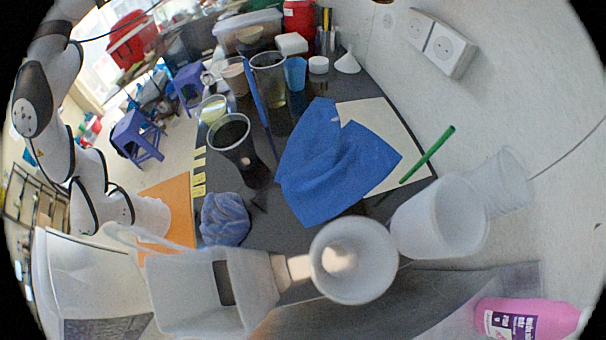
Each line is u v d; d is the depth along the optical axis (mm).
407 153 434
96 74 1296
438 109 340
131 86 2170
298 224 365
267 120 484
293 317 452
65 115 898
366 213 372
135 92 1540
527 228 151
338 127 444
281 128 470
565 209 69
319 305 527
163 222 490
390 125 473
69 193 154
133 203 366
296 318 438
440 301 241
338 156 428
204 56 1722
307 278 318
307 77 570
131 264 842
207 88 575
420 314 234
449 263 388
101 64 1334
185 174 604
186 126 1484
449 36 191
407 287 411
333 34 530
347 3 485
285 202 385
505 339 77
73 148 136
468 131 273
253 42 571
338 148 398
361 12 444
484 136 235
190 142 1394
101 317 256
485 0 90
